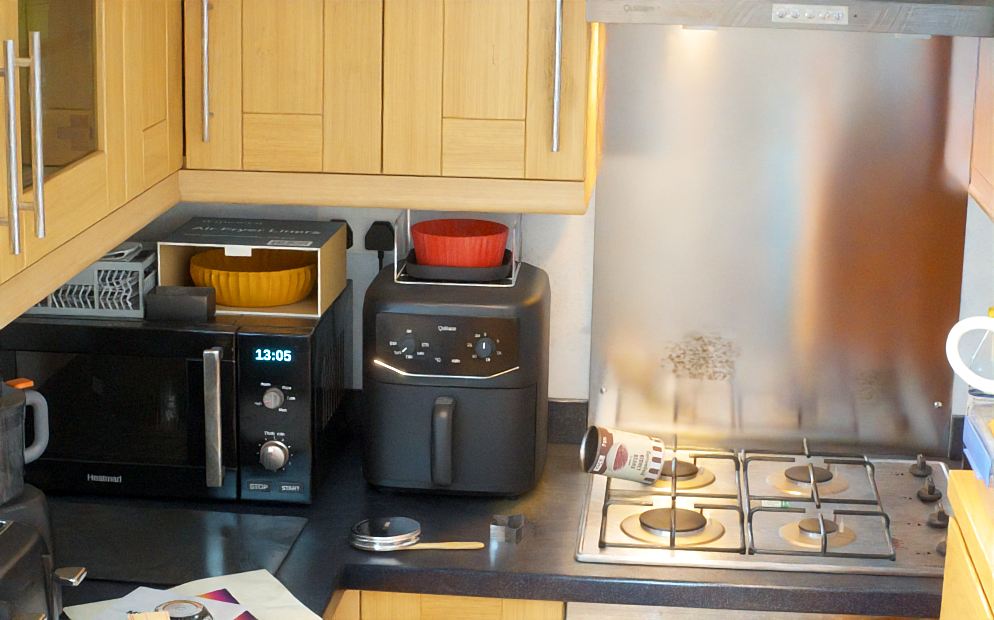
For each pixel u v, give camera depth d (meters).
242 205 3.185
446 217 3.156
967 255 3.087
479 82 2.776
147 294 2.838
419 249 2.924
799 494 2.951
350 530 2.789
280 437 2.831
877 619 2.623
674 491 2.837
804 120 3.055
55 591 2.195
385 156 2.815
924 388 3.144
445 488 2.899
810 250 3.106
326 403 2.940
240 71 2.805
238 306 2.922
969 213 3.070
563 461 3.121
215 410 2.786
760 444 3.195
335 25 2.774
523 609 2.670
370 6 2.763
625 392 3.195
